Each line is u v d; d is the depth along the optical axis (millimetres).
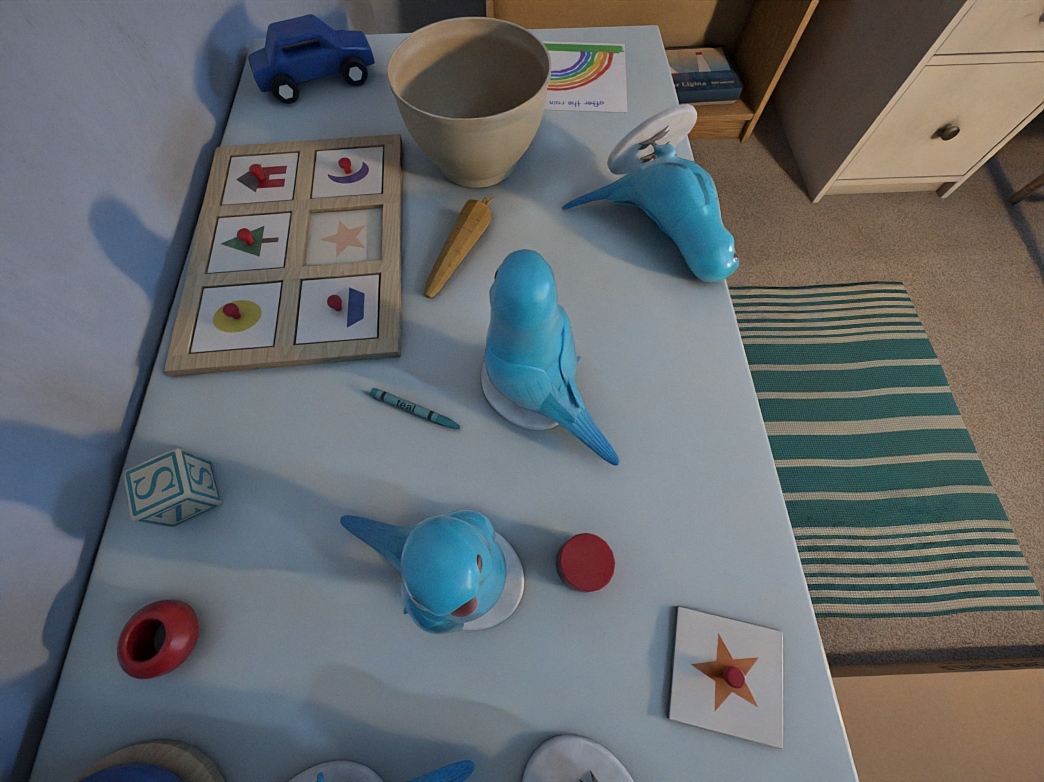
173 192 496
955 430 1044
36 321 347
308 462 398
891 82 1038
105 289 407
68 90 380
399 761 315
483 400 419
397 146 533
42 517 346
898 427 1048
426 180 527
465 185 515
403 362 435
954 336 1147
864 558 939
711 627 340
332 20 995
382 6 1316
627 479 390
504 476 391
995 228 1280
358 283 459
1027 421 1058
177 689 332
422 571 205
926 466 1012
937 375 1098
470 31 480
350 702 328
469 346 441
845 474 1007
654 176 437
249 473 394
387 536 345
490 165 468
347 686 332
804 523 967
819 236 1274
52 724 325
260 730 322
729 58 1365
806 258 1245
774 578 358
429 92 508
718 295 462
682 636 338
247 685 333
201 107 548
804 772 310
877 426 1049
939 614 897
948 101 1052
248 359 425
